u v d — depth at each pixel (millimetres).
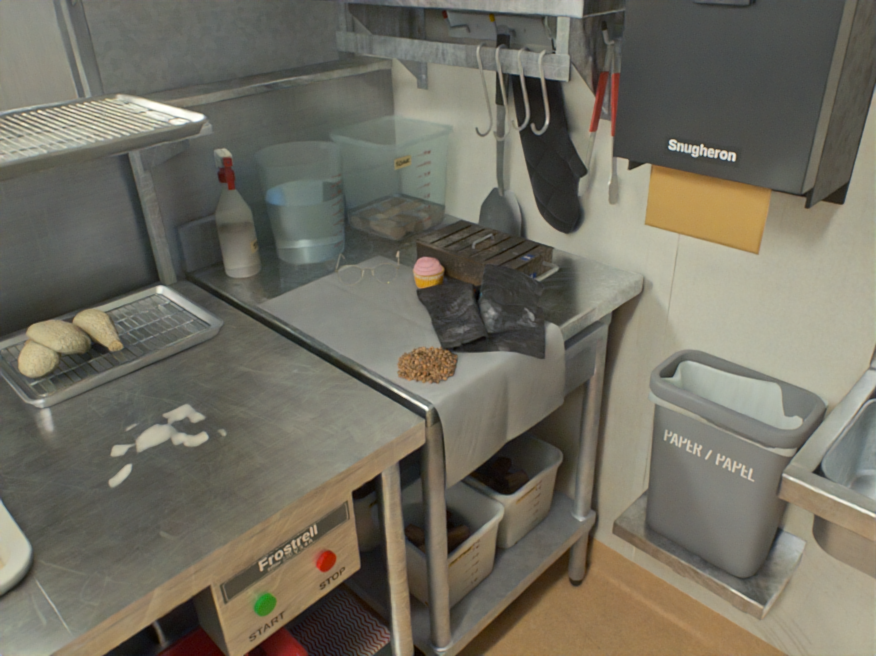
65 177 1309
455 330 1210
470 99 1625
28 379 1169
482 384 1137
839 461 1057
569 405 1768
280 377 1156
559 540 1688
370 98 1752
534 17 1425
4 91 1703
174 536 857
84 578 805
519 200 1633
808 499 951
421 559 1427
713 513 1362
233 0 1542
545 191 1479
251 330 1295
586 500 1718
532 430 1904
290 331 1292
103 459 988
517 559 1641
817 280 1222
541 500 1688
